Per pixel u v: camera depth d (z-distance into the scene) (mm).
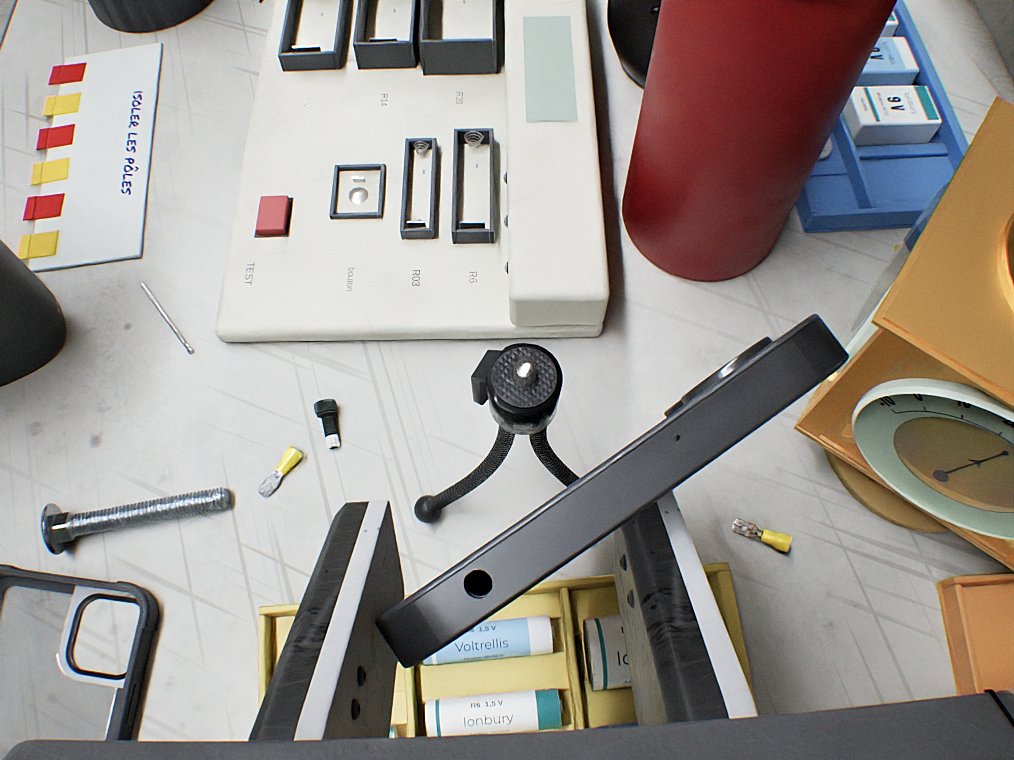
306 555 329
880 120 393
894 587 319
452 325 357
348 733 93
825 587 320
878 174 401
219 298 381
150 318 377
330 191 389
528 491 339
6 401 361
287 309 362
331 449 349
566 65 383
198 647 314
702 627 94
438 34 432
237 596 323
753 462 343
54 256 390
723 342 367
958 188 243
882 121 393
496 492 339
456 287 365
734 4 240
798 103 268
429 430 351
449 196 386
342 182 391
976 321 223
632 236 384
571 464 344
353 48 408
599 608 312
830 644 310
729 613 301
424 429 352
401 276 368
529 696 290
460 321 358
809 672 306
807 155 302
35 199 404
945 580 311
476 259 371
